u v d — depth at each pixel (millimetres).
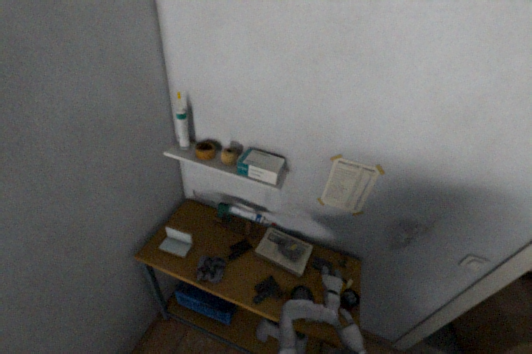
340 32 784
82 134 808
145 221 1272
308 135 1037
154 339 1645
